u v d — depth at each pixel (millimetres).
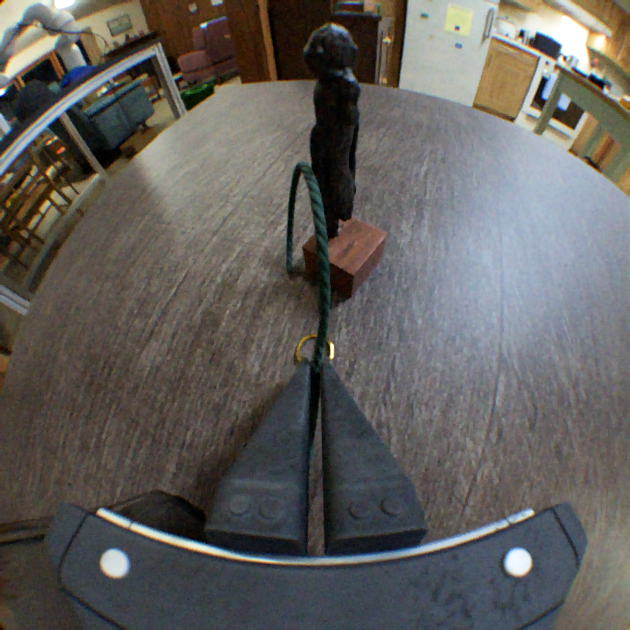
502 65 1147
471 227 163
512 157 211
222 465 110
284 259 157
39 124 272
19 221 786
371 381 124
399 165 195
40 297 165
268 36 570
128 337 141
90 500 94
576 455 92
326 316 90
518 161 208
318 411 120
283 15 507
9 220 1769
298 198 180
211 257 162
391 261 153
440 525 91
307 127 231
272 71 713
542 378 116
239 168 204
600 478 80
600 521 64
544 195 184
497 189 183
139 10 1670
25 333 148
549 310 133
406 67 1495
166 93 691
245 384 127
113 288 158
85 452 108
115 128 1438
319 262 81
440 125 234
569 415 104
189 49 3005
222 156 217
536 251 154
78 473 101
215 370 130
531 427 106
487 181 188
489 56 1129
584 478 84
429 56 1320
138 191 210
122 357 135
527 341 126
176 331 141
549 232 162
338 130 72
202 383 127
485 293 141
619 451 83
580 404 105
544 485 89
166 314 146
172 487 103
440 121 240
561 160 224
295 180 115
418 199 176
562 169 212
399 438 112
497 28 897
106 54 1840
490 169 197
